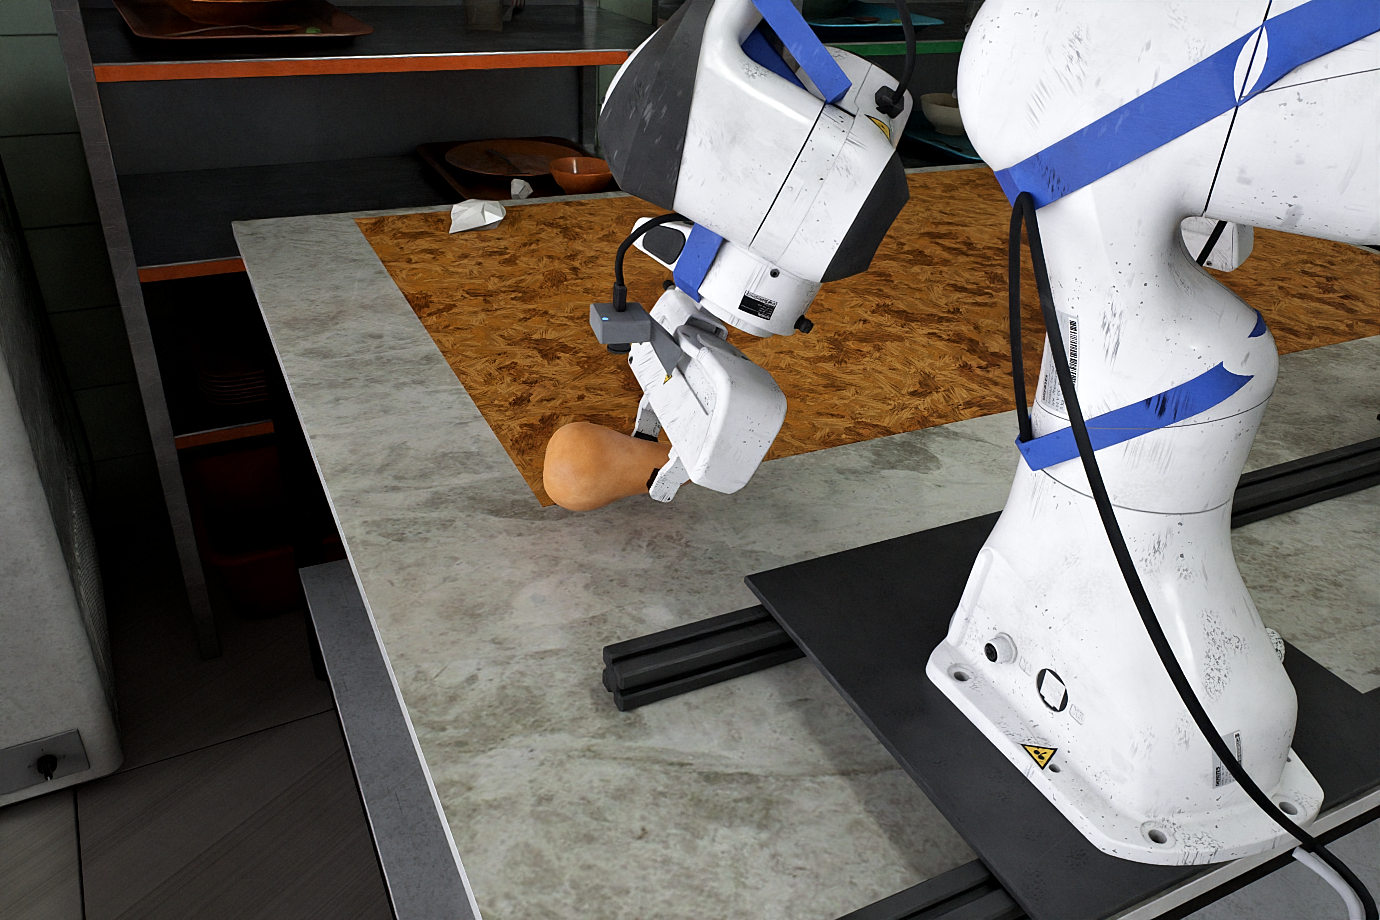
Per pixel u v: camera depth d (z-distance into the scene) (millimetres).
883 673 620
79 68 1264
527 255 1310
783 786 588
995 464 921
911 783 595
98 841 1416
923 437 957
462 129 1997
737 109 568
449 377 1004
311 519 1556
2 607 1284
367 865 1409
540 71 2018
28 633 1315
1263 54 425
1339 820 607
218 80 1757
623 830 555
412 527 784
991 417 1000
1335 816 600
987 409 1013
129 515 2039
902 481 886
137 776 1515
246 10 1493
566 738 609
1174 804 521
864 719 590
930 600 685
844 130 581
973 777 553
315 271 1222
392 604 705
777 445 926
